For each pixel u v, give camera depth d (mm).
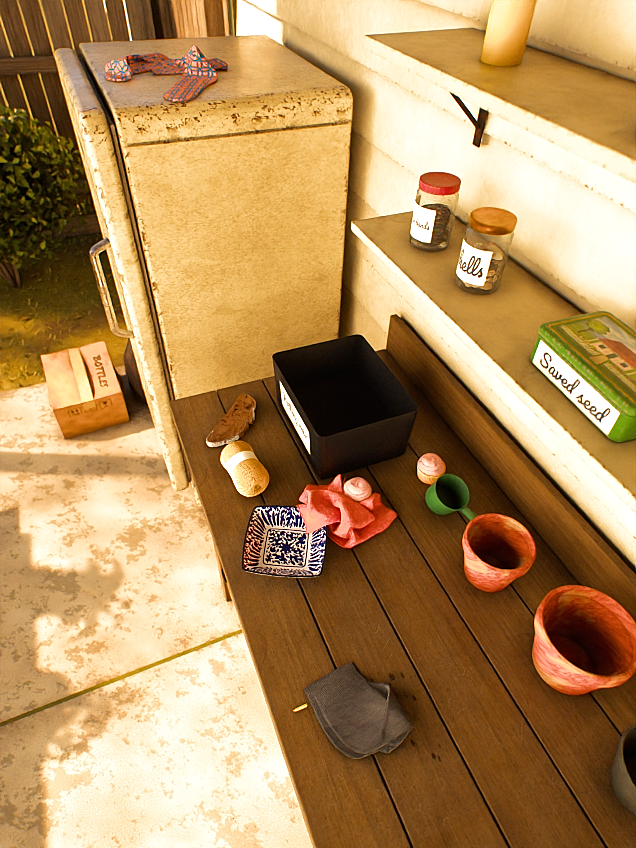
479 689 910
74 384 2461
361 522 1102
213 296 1515
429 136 1186
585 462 696
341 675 912
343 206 1490
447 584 1042
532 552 974
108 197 1249
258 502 1167
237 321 1599
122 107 1170
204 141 1250
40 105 3281
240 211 1388
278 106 1266
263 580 1038
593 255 872
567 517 1036
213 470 1227
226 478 1211
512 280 980
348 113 1334
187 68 1321
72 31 3123
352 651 948
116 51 1501
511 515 1159
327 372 1395
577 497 1050
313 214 1471
